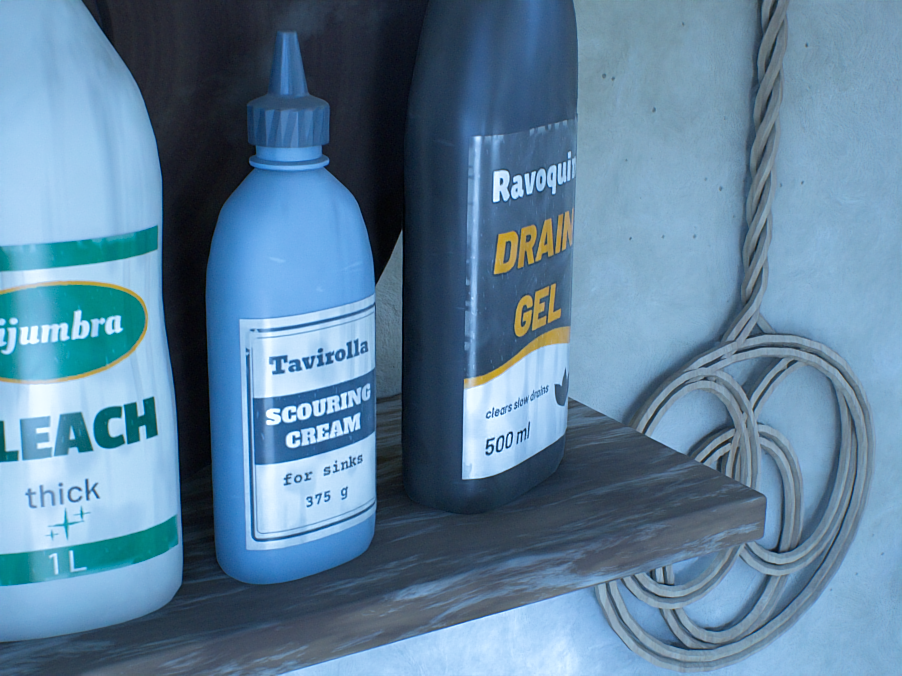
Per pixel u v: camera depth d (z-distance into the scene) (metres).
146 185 0.508
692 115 0.843
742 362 0.915
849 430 0.966
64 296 0.498
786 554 0.963
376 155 0.657
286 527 0.567
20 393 0.501
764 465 0.950
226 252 0.539
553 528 0.626
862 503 0.988
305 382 0.555
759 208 0.869
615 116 0.815
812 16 0.871
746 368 0.918
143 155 0.505
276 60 0.537
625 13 0.800
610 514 0.641
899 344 0.987
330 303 0.554
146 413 0.526
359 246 0.561
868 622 1.048
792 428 0.954
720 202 0.871
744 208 0.882
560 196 0.636
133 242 0.507
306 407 0.558
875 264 0.955
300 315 0.546
